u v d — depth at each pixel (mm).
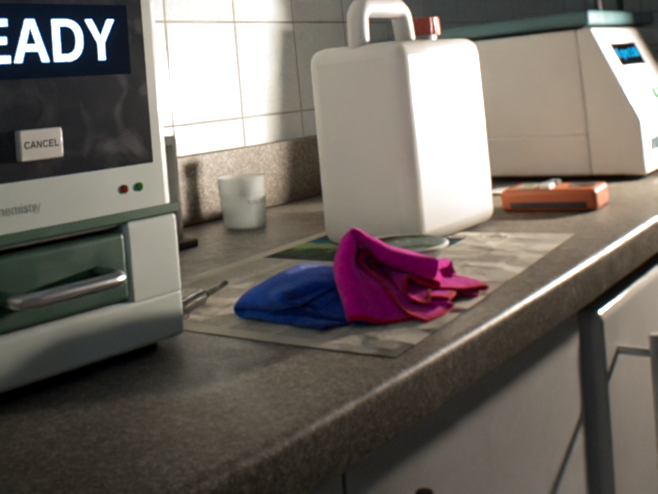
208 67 1310
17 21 563
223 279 842
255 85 1383
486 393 645
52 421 487
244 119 1353
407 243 861
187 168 1225
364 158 933
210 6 1332
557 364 746
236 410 484
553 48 1313
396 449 550
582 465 765
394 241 866
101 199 592
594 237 859
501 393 663
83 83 594
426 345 571
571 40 1293
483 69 1396
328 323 630
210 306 736
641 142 1214
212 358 589
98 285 535
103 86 606
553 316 692
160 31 1249
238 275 855
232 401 500
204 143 1282
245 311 684
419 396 532
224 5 1355
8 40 556
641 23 1475
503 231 950
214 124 1303
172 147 1073
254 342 619
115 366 587
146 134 628
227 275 859
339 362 555
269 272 856
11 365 524
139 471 410
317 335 620
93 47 604
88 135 591
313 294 655
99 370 580
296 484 439
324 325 627
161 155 636
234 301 747
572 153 1286
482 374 594
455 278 716
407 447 559
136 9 638
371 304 639
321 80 977
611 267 803
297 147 1409
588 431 803
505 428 662
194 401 505
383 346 577
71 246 567
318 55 986
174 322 622
